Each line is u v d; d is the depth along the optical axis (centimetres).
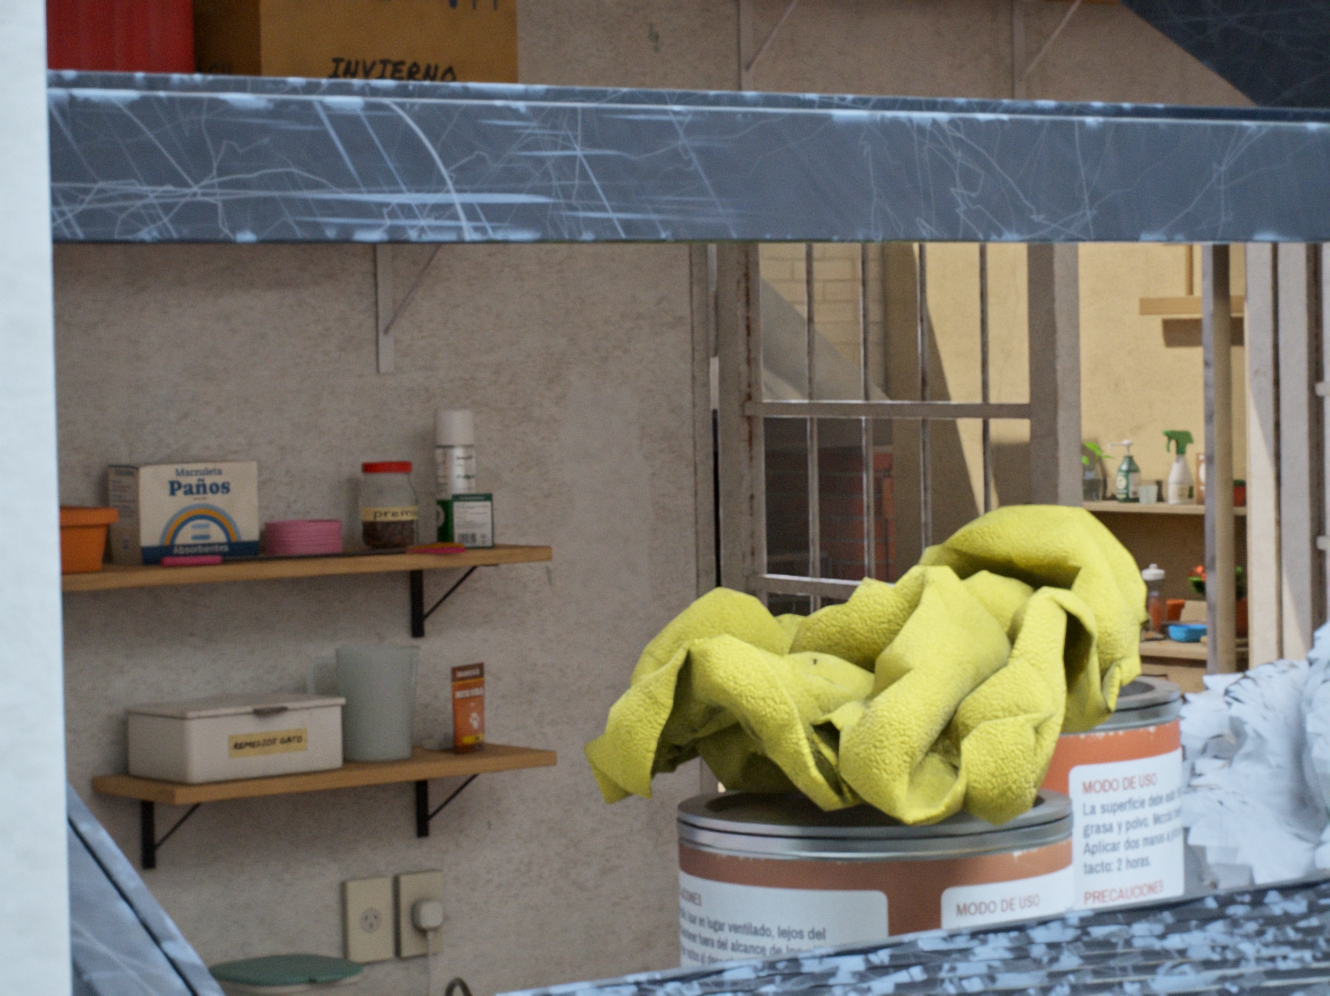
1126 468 1150.4
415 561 501.6
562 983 544.3
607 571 547.7
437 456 518.7
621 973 550.7
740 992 76.8
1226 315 651.0
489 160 79.5
